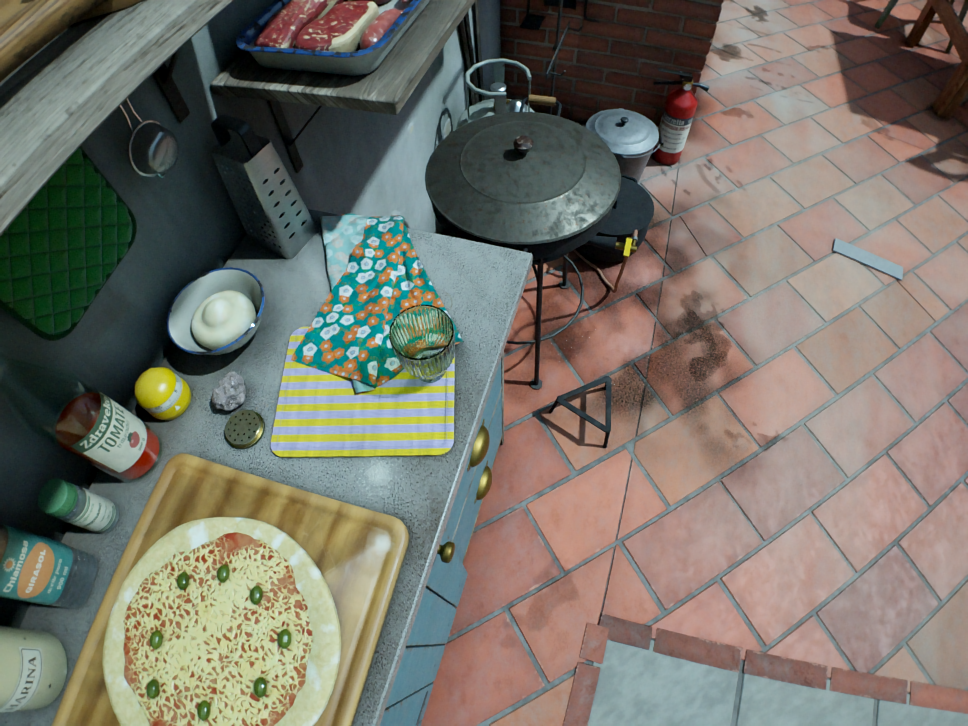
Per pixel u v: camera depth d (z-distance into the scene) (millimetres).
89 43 295
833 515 1439
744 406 1623
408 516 636
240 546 585
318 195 1098
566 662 1282
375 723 524
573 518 1469
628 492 1501
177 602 553
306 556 581
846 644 1262
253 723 492
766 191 2099
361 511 618
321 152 1064
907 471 1492
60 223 500
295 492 631
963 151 2263
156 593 558
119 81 281
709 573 1379
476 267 825
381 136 1309
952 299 1812
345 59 661
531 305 1833
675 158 2148
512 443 1585
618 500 1490
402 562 603
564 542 1436
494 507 1490
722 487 1499
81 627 564
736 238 1970
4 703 447
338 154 1132
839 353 1708
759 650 1273
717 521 1449
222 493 630
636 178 2005
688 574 1380
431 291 801
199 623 540
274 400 718
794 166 2179
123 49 285
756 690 1223
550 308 1825
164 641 531
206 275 759
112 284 645
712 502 1476
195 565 574
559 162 1166
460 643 1313
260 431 690
